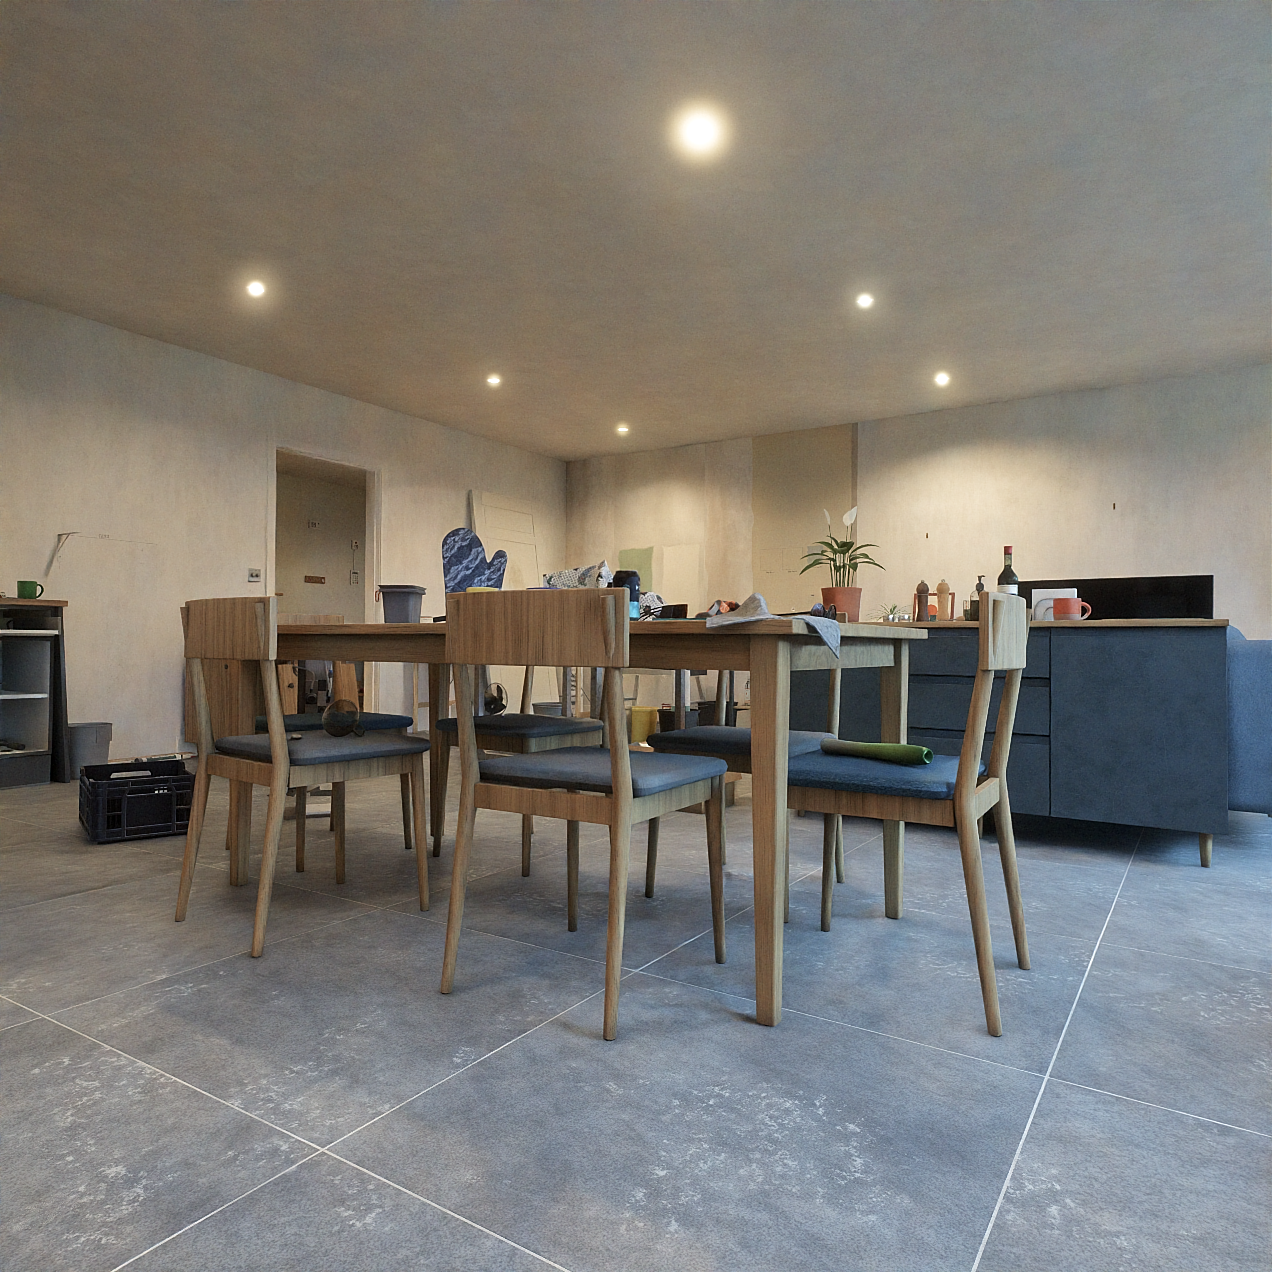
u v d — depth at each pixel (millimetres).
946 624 3264
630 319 4923
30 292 4680
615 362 5667
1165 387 5973
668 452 8090
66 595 4940
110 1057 1507
